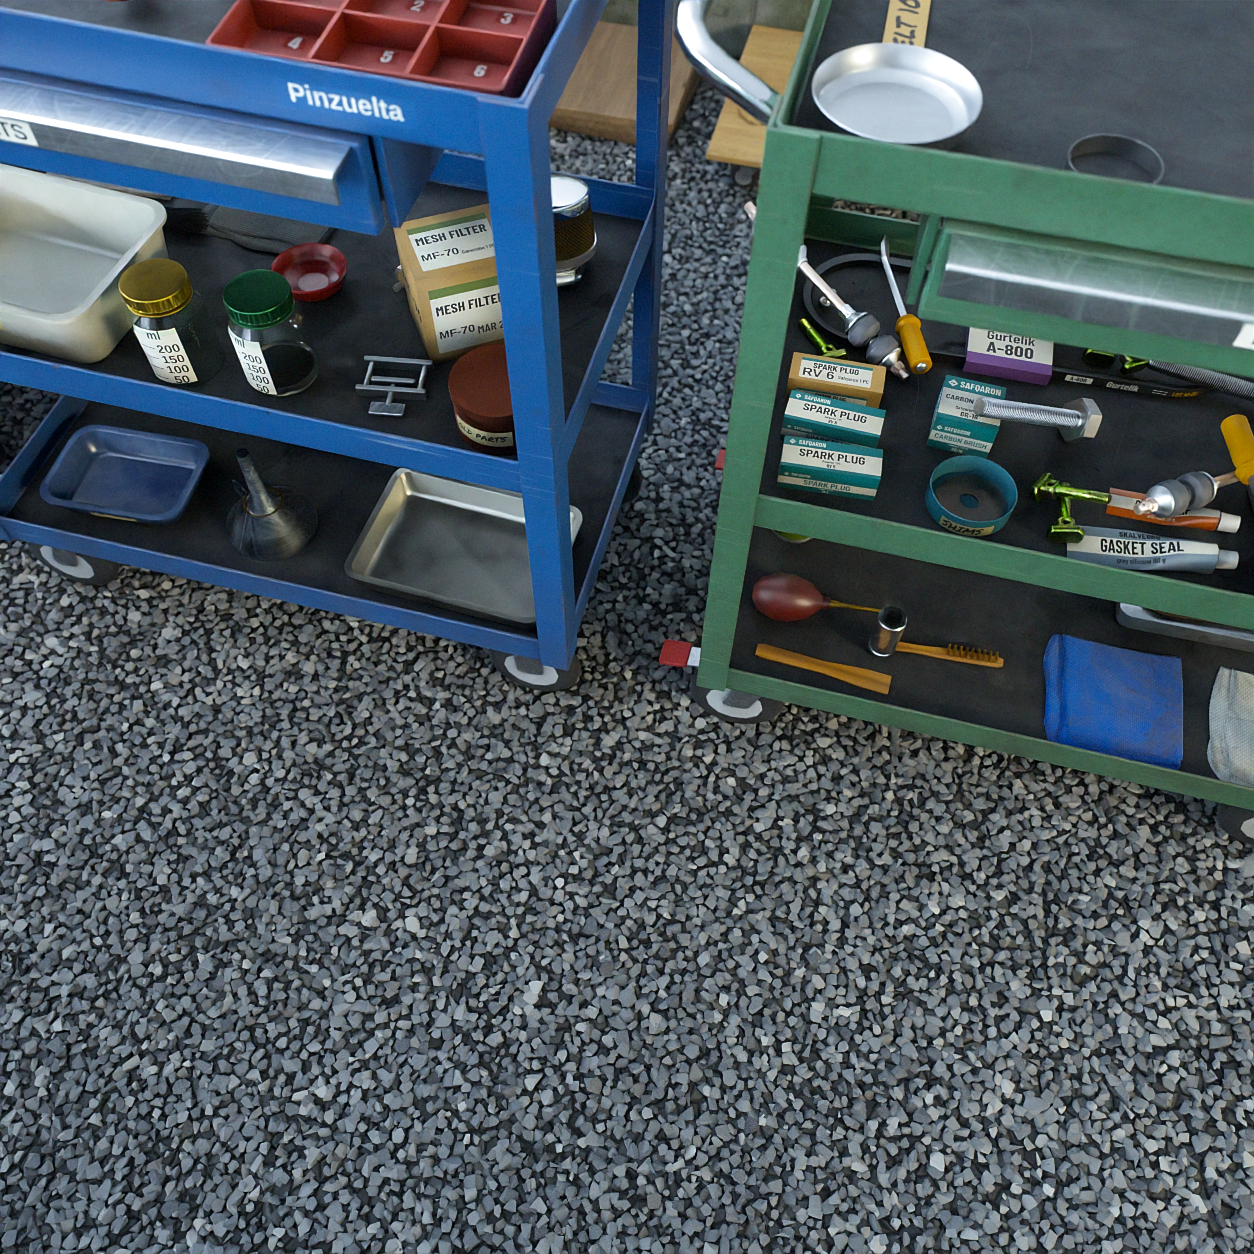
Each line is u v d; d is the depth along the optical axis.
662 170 1.187
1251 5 0.851
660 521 1.615
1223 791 1.200
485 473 1.032
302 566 1.369
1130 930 1.305
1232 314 0.681
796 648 1.316
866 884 1.324
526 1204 1.138
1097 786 1.402
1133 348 0.757
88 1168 1.149
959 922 1.302
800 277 1.209
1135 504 0.994
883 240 1.209
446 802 1.374
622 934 1.292
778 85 2.056
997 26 0.832
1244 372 0.751
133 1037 1.223
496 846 1.342
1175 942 1.293
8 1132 1.168
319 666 1.472
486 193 1.278
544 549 1.104
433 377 1.119
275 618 1.520
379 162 0.784
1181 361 0.756
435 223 1.082
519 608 1.337
